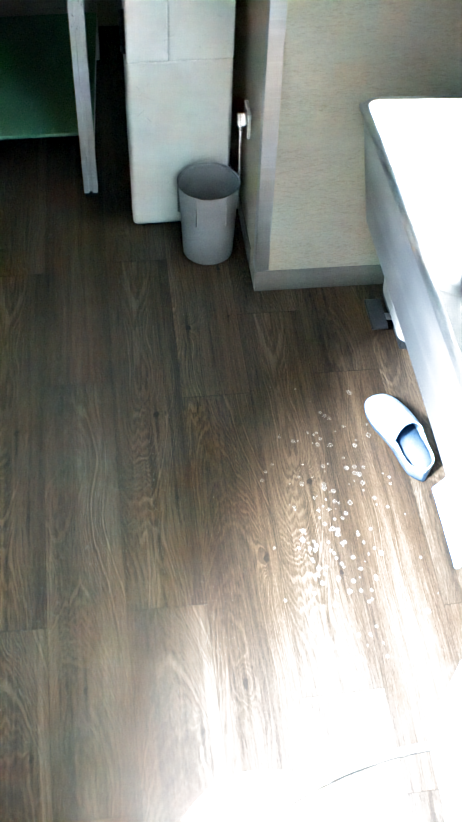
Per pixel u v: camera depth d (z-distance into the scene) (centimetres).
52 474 259.2
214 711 220.5
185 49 272.7
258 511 254.8
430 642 233.4
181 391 278.8
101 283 304.7
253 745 215.8
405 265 196.8
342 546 249.2
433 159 228.8
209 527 251.1
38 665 225.3
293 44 240.4
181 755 213.6
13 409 272.2
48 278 305.3
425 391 196.6
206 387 280.1
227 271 310.3
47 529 248.6
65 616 233.6
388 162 200.2
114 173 339.4
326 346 291.9
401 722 220.4
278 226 286.5
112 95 369.9
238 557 246.0
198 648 230.1
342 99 255.1
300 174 272.7
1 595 236.2
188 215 297.5
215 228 299.5
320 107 256.2
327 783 67.5
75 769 210.3
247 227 309.1
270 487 259.6
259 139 268.0
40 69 338.4
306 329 295.9
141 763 212.0
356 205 284.0
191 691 223.3
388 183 197.1
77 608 235.1
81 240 316.9
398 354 291.2
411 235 186.2
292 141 263.7
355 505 257.2
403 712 222.0
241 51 290.3
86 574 241.0
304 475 262.5
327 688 225.1
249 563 245.1
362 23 238.0
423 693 225.1
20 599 235.8
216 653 229.5
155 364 284.7
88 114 304.7
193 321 296.0
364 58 246.0
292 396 279.3
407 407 278.6
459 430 172.1
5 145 348.0
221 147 300.9
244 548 247.7
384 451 268.6
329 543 249.6
